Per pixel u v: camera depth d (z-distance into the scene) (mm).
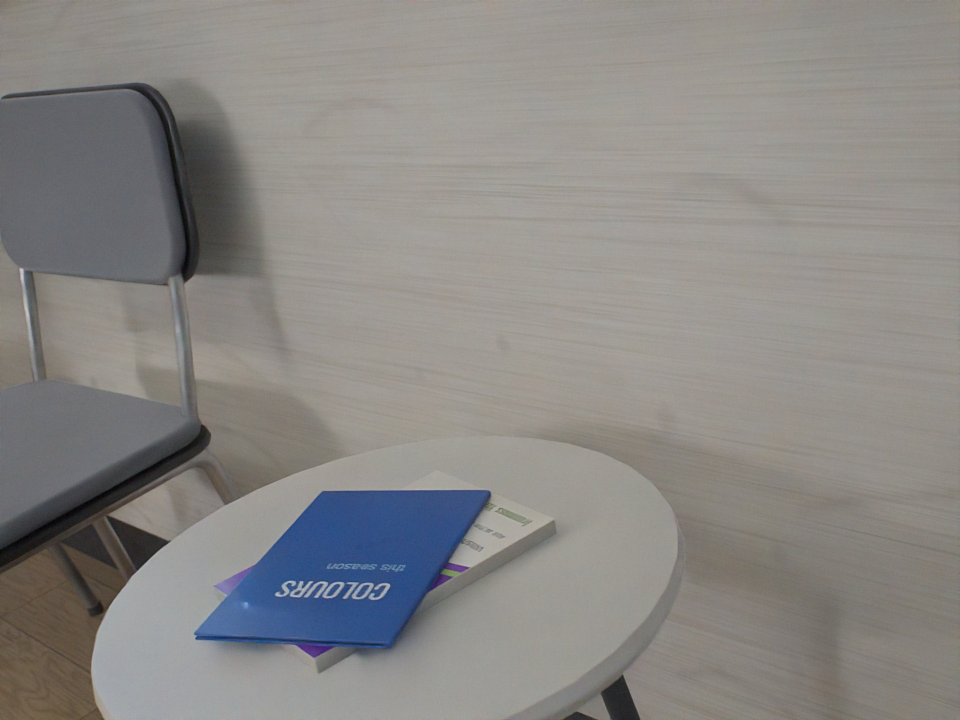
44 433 1411
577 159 1015
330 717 738
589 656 746
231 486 1400
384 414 1356
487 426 1238
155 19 1363
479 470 1017
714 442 1033
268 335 1460
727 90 890
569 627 779
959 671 950
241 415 1583
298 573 875
